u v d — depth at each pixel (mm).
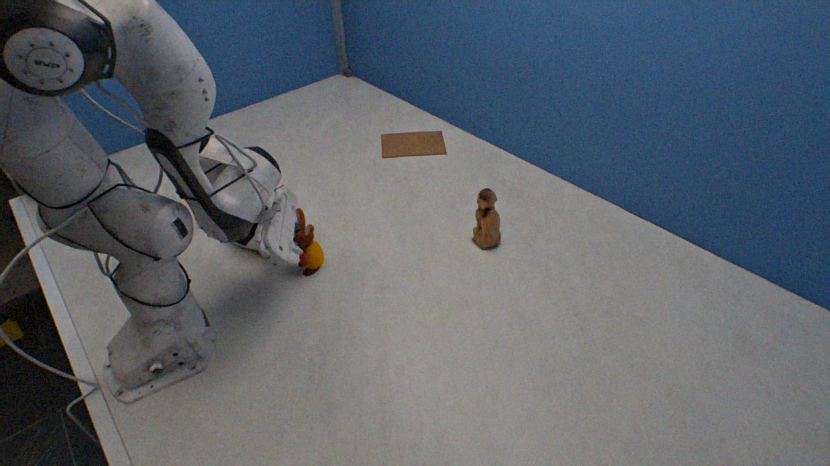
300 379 923
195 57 650
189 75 642
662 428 829
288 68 1855
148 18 579
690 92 1022
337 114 1748
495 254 1168
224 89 1728
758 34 887
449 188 1380
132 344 883
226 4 1590
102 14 534
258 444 830
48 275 1165
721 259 1132
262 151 863
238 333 1011
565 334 984
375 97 1844
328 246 1209
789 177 953
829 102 853
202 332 949
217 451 823
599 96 1188
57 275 1160
